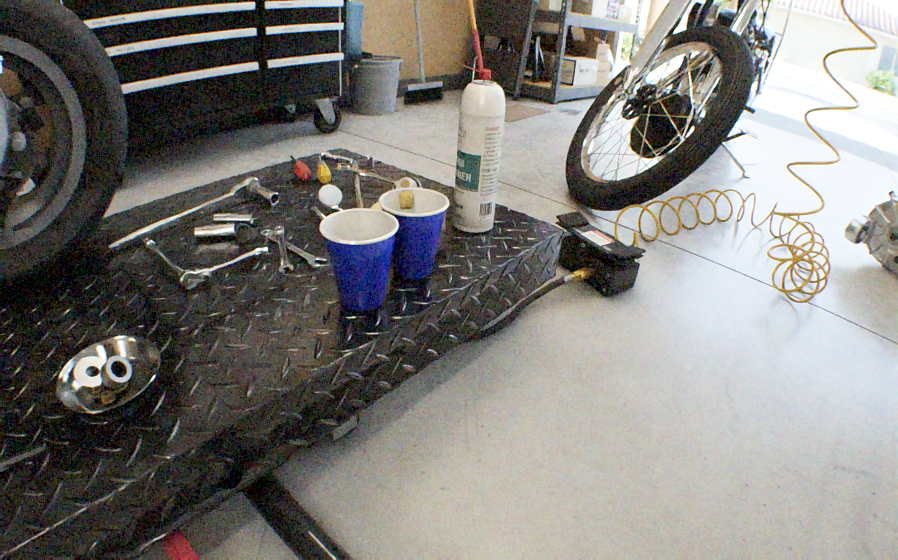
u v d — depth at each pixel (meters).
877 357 0.823
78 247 0.577
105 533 0.313
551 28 3.499
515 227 0.774
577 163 1.451
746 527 0.514
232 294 0.563
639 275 1.050
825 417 0.678
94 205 0.559
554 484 0.577
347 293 0.532
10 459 0.303
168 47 1.208
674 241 1.222
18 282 0.510
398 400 0.688
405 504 0.541
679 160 1.034
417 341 0.574
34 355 0.427
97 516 0.305
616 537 0.511
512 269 0.693
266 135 1.854
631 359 0.797
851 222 1.215
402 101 2.535
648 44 1.200
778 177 1.943
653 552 0.492
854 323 0.936
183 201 0.797
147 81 1.182
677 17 1.185
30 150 0.449
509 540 0.507
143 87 1.180
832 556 0.462
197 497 0.387
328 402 0.487
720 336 0.867
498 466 0.598
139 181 1.384
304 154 1.644
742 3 1.383
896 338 0.887
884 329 0.917
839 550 0.468
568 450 0.625
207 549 0.457
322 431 0.498
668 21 1.185
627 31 3.163
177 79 1.251
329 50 1.657
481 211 0.724
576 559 0.487
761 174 1.941
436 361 0.766
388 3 2.289
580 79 2.932
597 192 1.257
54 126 0.512
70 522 0.284
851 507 0.522
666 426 0.666
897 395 0.720
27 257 0.506
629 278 0.965
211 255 0.640
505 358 0.783
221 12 1.284
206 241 0.674
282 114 2.000
